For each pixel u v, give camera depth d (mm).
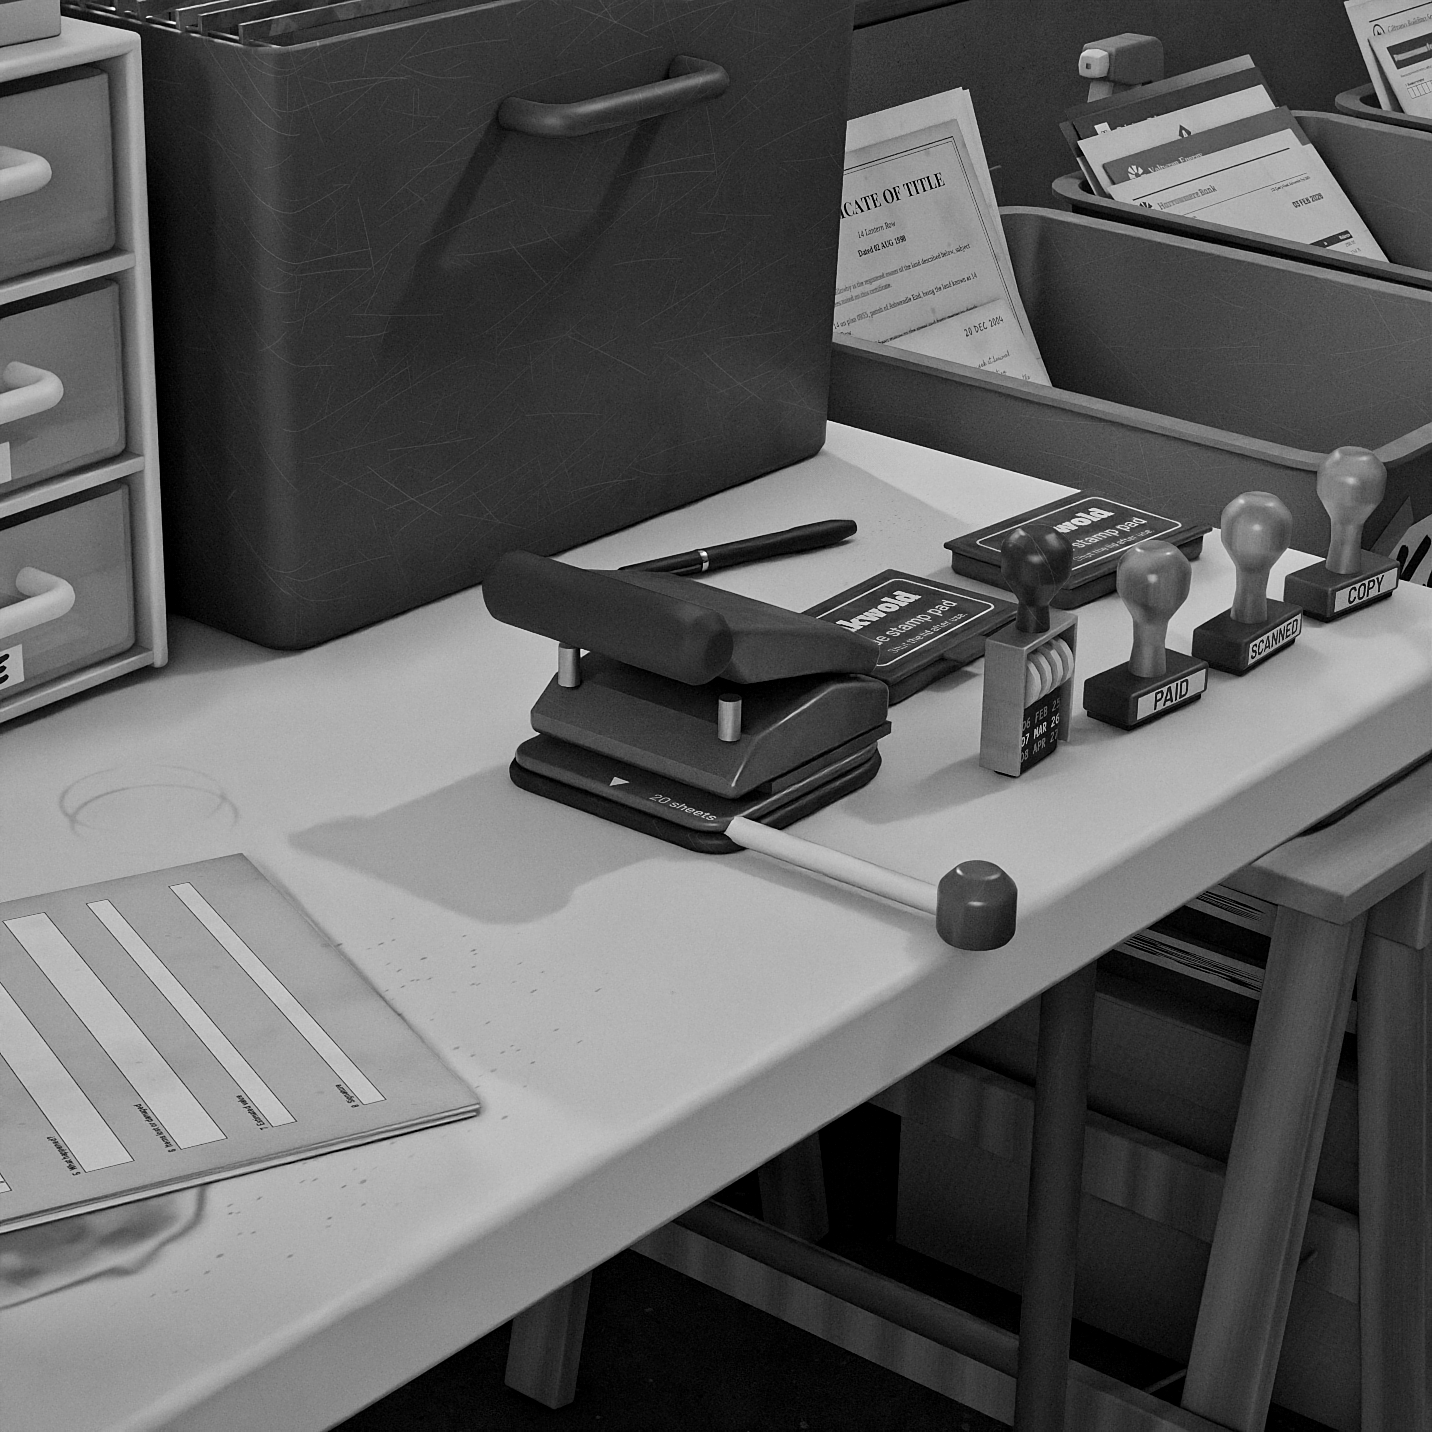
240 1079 1176
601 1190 1149
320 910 1299
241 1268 1077
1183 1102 2286
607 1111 1169
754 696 1379
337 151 1446
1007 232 2117
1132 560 1453
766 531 1669
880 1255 2471
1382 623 1578
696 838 1346
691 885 1324
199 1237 1093
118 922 1279
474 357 1547
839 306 1979
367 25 1467
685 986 1250
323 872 1328
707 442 1692
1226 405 2066
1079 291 2110
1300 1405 2301
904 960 1272
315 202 1445
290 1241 1092
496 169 1522
